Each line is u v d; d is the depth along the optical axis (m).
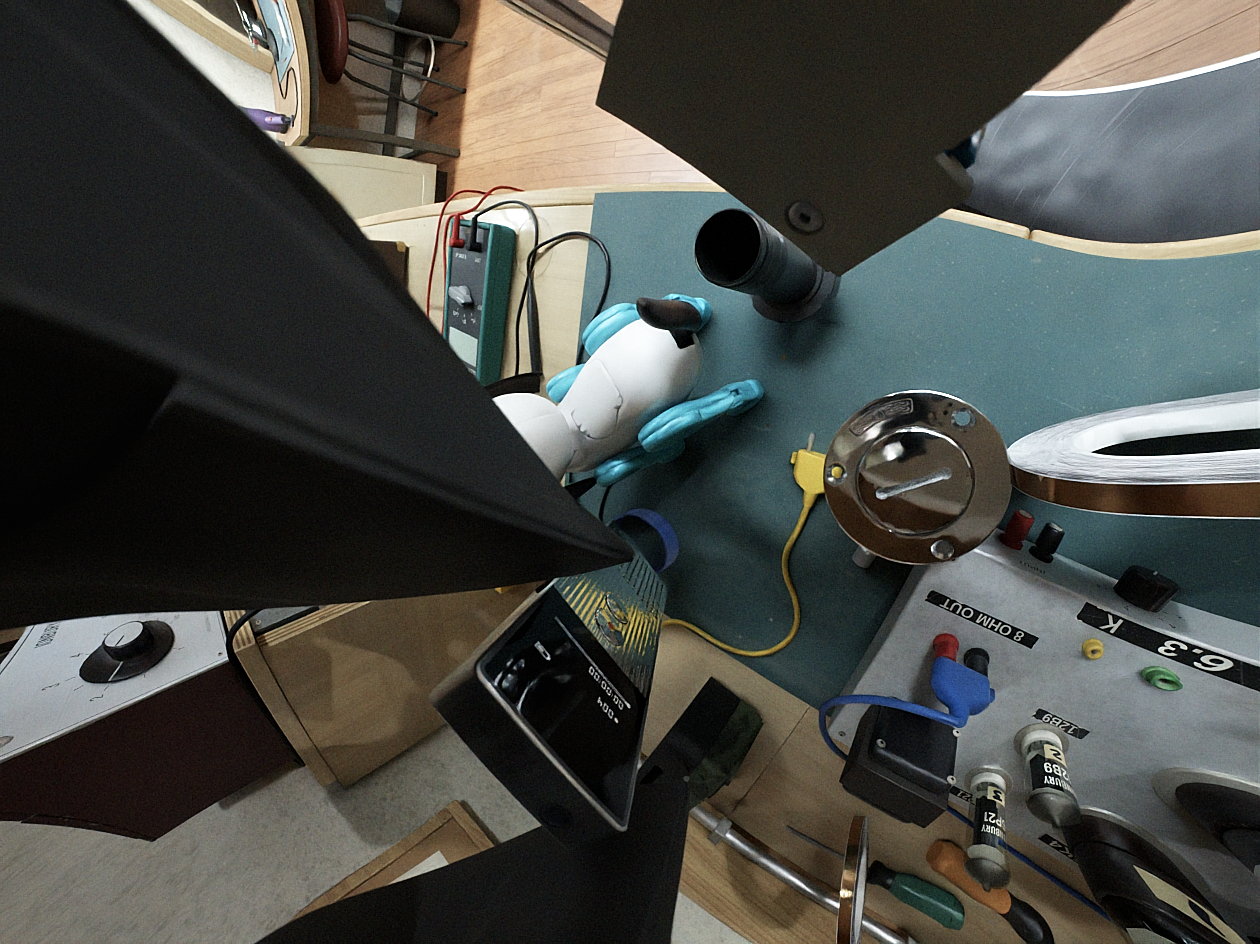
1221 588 0.143
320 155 1.266
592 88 1.179
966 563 0.186
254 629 0.295
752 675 0.366
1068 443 0.139
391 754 0.455
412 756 0.485
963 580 0.188
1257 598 0.139
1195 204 0.399
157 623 0.272
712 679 0.376
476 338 0.435
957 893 0.273
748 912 0.348
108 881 0.289
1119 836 0.149
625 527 0.413
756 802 0.411
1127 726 0.143
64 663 0.226
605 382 0.224
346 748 0.392
